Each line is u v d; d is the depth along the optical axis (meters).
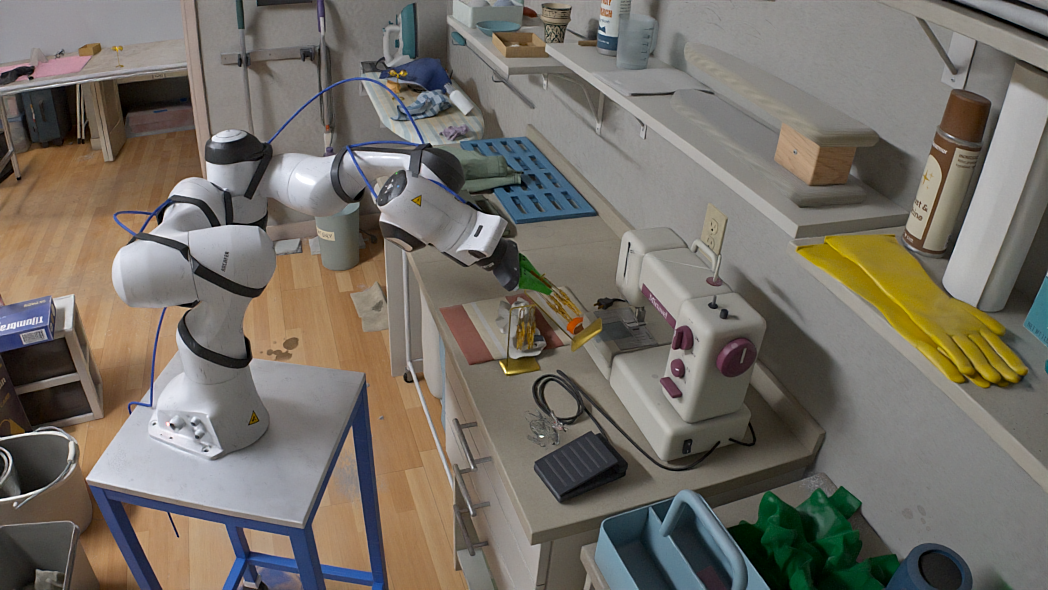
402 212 1.083
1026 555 0.796
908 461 1.008
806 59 1.109
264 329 2.910
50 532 1.694
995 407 0.598
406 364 2.711
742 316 1.071
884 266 0.782
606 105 1.832
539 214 1.883
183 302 1.031
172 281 0.993
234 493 1.101
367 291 3.191
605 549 0.977
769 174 0.985
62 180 4.018
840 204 0.954
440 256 1.698
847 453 1.143
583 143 2.002
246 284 1.050
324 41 3.021
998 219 0.686
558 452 1.141
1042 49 0.498
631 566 1.019
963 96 0.741
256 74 3.064
